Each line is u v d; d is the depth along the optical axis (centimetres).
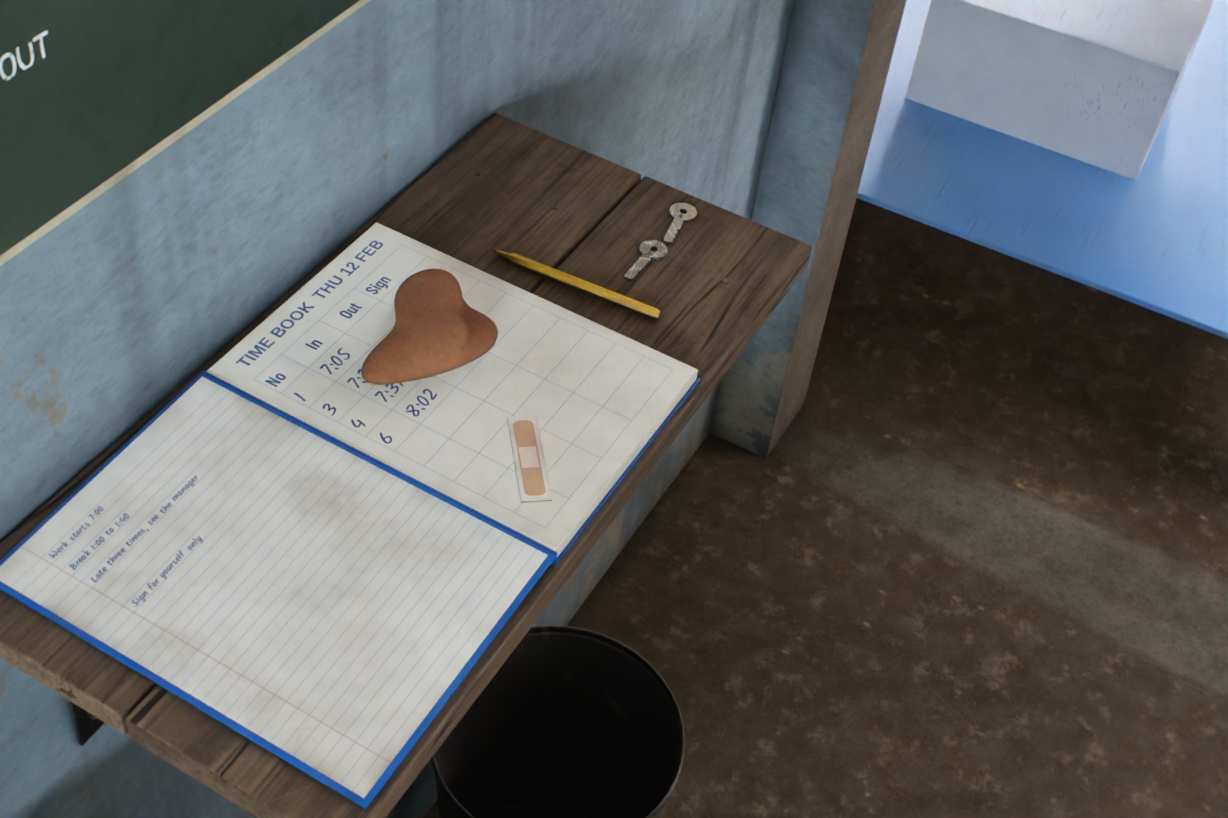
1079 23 259.4
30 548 92.4
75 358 93.0
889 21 197.3
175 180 94.5
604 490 98.9
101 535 93.4
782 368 231.0
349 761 84.2
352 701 86.8
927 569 231.5
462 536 95.0
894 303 274.1
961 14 263.3
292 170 105.8
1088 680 219.6
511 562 93.9
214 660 88.0
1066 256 250.0
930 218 254.0
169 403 100.9
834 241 222.8
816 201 209.2
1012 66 264.6
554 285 114.1
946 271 281.7
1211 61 296.6
